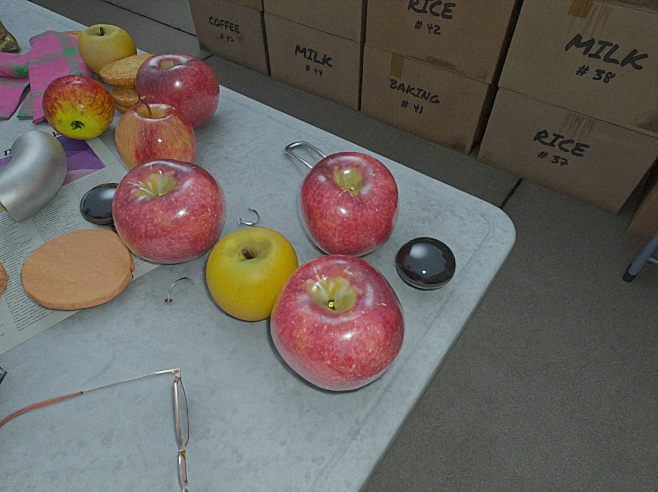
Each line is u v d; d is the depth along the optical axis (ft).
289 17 5.853
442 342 1.105
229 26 6.691
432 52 4.882
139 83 1.556
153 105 1.437
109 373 1.061
